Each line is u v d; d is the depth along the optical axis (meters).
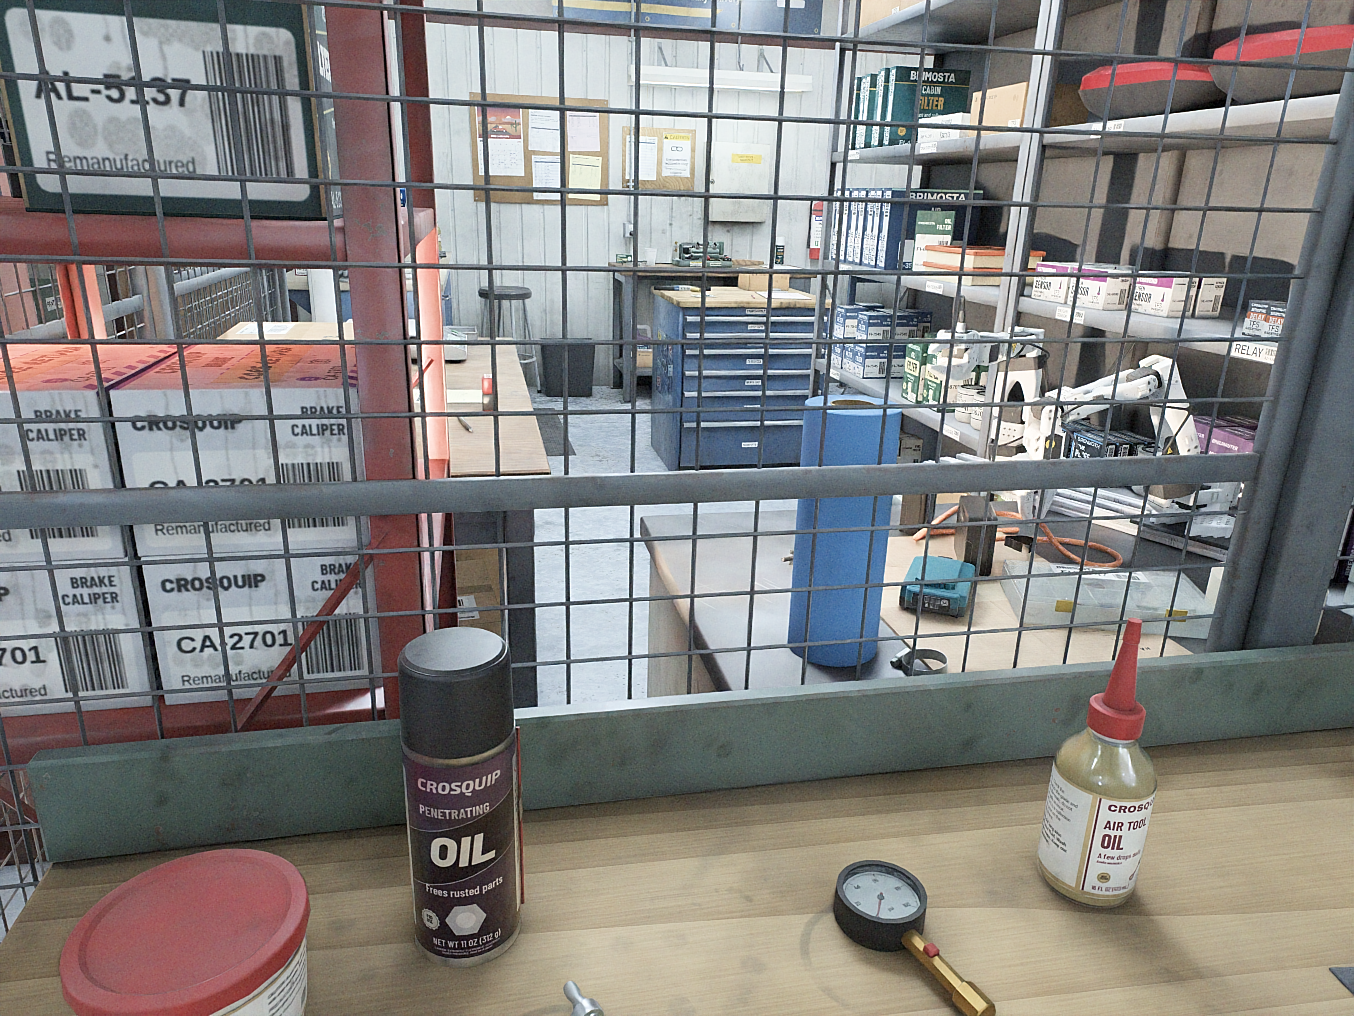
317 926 0.591
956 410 2.383
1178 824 0.715
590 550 3.708
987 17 2.439
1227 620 0.867
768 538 1.311
